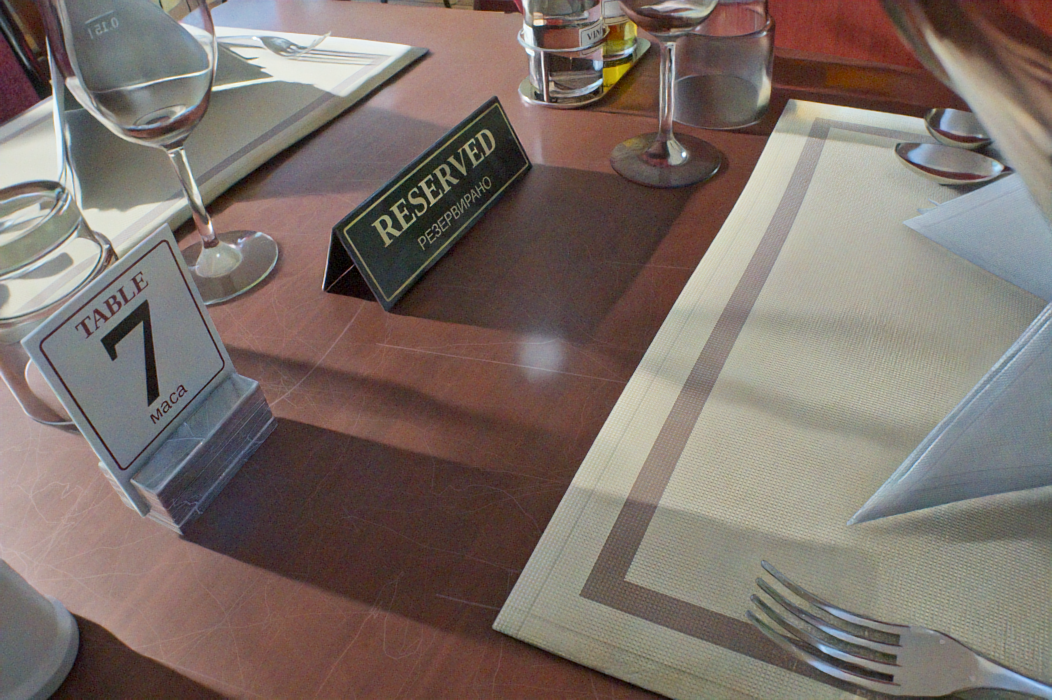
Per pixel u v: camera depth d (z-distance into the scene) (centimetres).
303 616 26.8
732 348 34.7
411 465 31.7
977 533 26.5
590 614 25.8
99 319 26.2
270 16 76.3
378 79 60.1
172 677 25.2
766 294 37.2
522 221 44.1
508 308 38.5
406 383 35.2
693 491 29.2
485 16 69.8
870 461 29.3
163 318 28.9
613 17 55.9
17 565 29.0
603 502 29.1
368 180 49.0
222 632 26.5
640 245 41.5
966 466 26.2
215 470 30.7
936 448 25.6
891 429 30.4
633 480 29.8
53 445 33.9
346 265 41.3
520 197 46.0
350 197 47.7
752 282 37.9
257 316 39.7
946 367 32.7
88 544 29.7
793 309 36.3
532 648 25.4
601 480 29.9
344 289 40.8
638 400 32.9
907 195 42.7
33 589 25.1
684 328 35.8
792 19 117.5
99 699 24.7
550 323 37.5
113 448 27.8
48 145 58.0
